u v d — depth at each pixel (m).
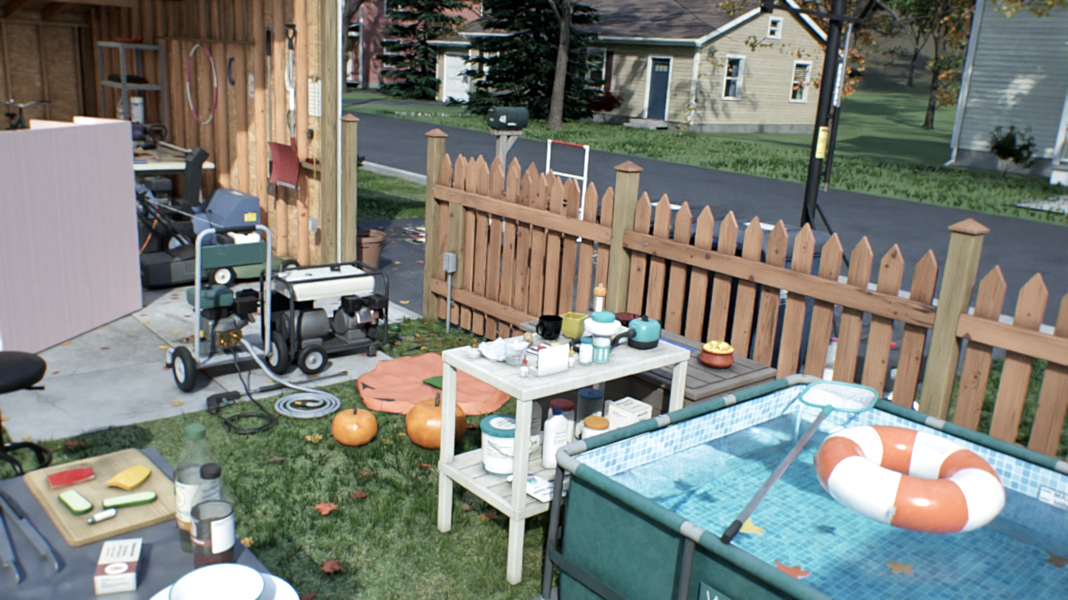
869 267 3.679
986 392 5.549
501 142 10.494
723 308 4.281
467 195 5.690
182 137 9.357
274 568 3.201
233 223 7.648
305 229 7.425
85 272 5.513
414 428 4.187
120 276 5.862
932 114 41.913
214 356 4.943
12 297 4.929
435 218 6.046
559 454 2.875
